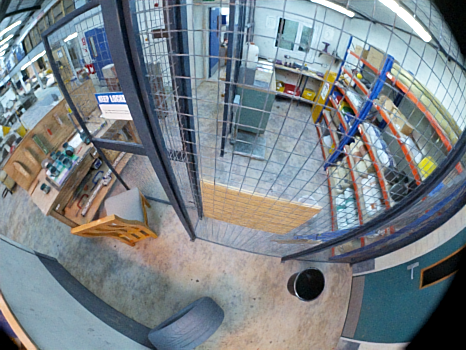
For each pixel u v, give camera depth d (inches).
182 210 38.59
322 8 75.38
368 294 30.88
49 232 59.54
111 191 81.48
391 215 15.70
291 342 33.11
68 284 37.45
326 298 44.54
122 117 36.25
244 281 55.41
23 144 37.52
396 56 35.15
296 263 58.56
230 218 33.66
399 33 25.94
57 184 45.08
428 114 16.51
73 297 31.08
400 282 17.91
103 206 75.26
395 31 28.36
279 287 52.32
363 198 50.41
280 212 26.48
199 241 67.15
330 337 28.97
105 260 57.28
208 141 106.62
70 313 20.94
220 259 61.99
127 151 47.10
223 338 38.45
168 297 50.25
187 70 22.89
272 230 34.77
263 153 96.31
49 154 52.86
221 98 141.99
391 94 45.79
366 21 51.32
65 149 54.20
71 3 86.53
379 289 26.62
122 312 42.44
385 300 19.61
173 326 27.03
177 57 19.94
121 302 45.60
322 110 107.35
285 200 23.61
